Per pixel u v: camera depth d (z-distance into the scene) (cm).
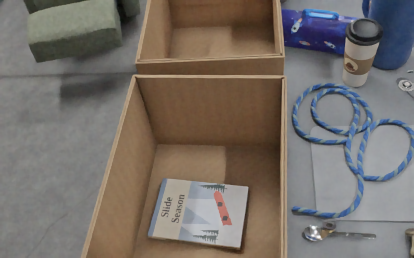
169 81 87.3
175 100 91.7
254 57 87.6
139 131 90.3
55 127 210.8
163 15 115.5
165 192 96.2
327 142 100.9
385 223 89.2
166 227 91.1
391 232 88.0
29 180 193.8
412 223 88.7
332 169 97.6
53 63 238.5
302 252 87.3
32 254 172.5
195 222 91.2
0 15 269.6
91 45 201.7
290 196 94.9
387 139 100.9
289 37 119.7
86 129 208.2
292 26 117.2
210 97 89.9
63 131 208.8
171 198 95.1
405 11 98.5
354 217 90.3
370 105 107.6
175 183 97.3
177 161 102.4
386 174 94.4
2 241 177.1
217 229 89.8
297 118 107.4
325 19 115.1
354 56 103.3
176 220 91.9
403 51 108.2
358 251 86.3
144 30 95.8
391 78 112.2
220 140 102.2
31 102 222.4
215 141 102.8
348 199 92.9
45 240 175.6
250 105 90.6
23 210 184.9
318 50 120.1
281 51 87.7
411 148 97.6
